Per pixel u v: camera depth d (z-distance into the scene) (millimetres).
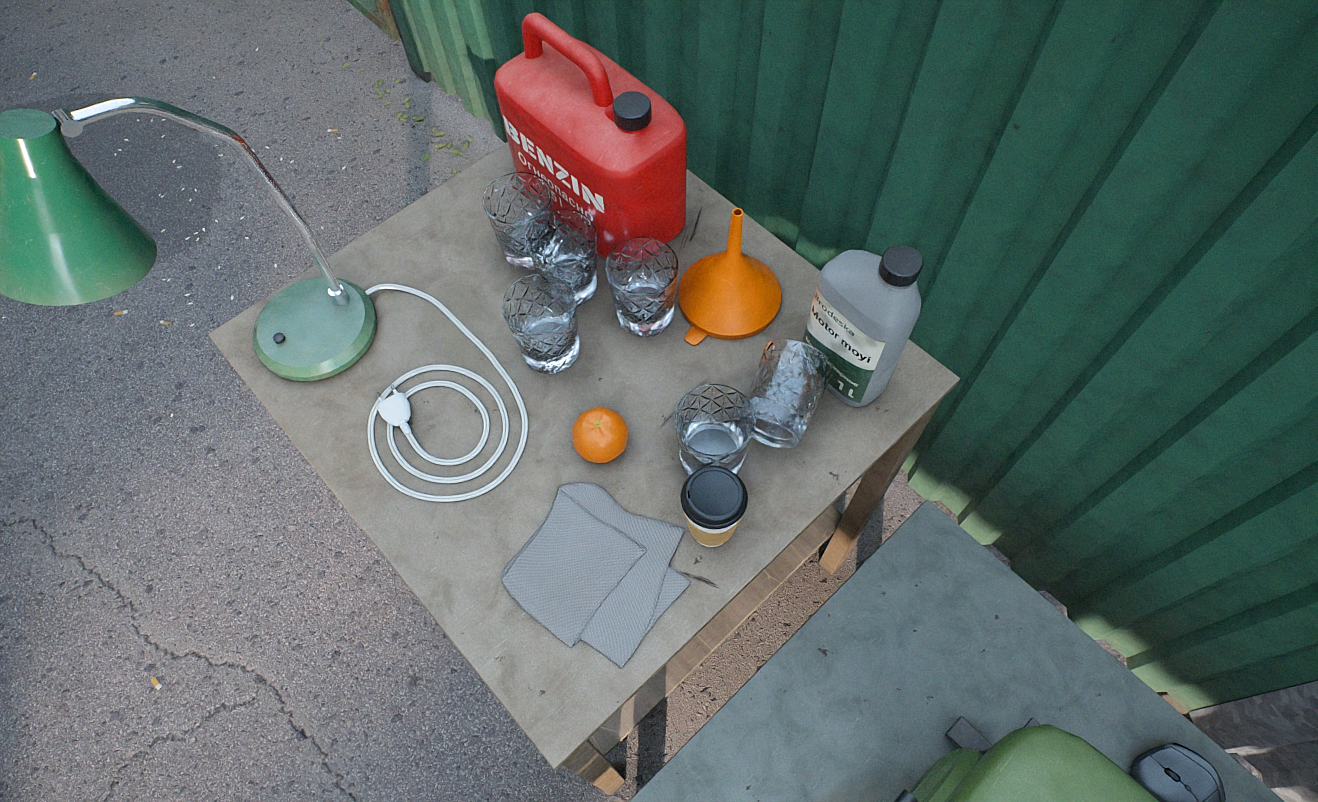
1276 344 871
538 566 869
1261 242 799
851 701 1088
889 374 919
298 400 982
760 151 1319
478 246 1088
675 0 1261
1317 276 797
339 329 997
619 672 824
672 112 946
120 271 726
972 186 1053
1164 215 878
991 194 1016
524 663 830
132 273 736
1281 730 1244
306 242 919
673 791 1041
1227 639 1208
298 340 990
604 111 934
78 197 685
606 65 976
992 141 986
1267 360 883
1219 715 1355
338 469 938
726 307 985
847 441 940
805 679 1102
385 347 1016
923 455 1545
